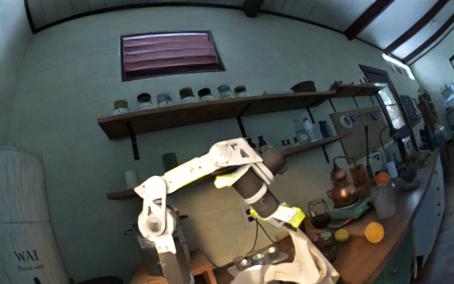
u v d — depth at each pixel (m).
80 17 0.985
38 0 0.600
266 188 0.378
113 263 0.675
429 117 2.409
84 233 0.676
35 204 0.282
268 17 1.559
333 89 1.240
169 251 0.335
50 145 0.732
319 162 1.178
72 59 0.891
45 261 0.238
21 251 0.187
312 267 0.303
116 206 0.764
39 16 0.747
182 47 1.213
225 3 1.405
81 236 0.666
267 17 1.554
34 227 0.253
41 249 0.245
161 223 0.339
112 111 0.887
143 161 0.864
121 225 0.744
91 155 0.793
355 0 1.457
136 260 0.713
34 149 0.692
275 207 0.372
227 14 1.391
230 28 1.335
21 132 0.679
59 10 0.839
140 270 0.582
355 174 0.975
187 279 0.343
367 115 1.539
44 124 0.745
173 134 0.949
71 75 0.865
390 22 1.809
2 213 0.182
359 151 1.329
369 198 0.814
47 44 0.855
